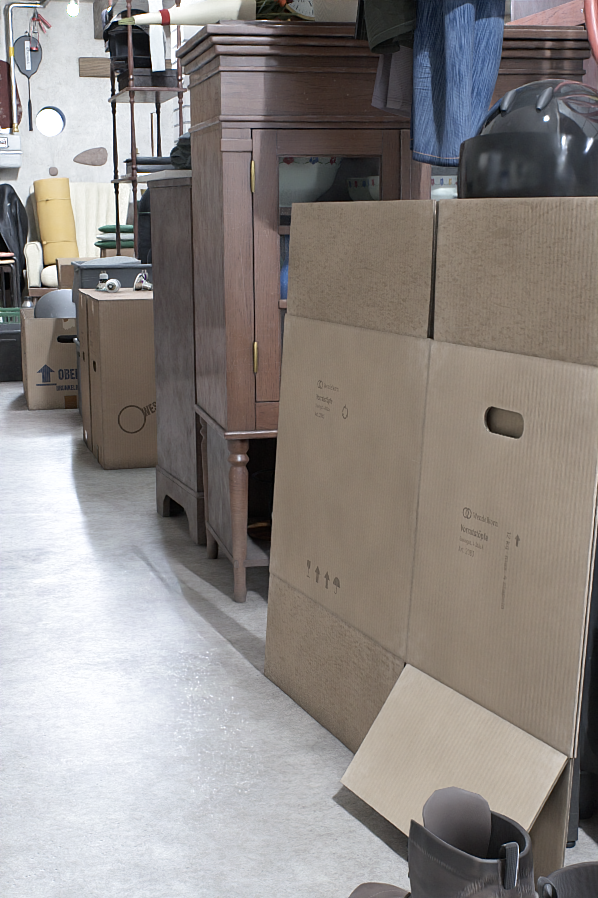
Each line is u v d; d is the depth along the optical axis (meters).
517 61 2.774
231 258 2.714
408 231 1.890
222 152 2.677
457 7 2.169
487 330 1.711
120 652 2.537
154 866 1.712
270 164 2.701
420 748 1.778
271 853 1.743
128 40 6.016
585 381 1.538
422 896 1.307
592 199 1.511
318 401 2.185
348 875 1.684
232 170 2.687
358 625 2.040
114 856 1.740
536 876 1.640
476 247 1.723
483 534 1.722
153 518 3.635
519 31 2.735
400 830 1.804
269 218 2.718
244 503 2.811
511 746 1.650
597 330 1.514
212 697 2.299
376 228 1.984
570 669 1.565
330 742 2.101
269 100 2.680
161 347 3.556
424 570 1.850
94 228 10.284
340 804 1.883
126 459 4.325
